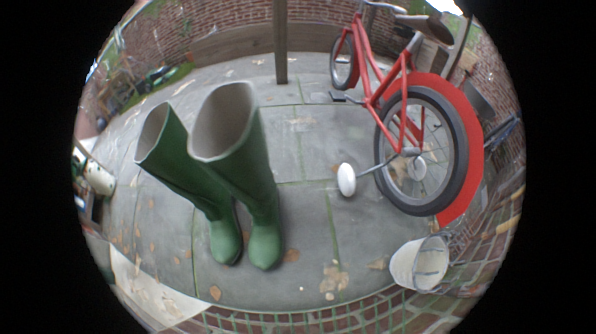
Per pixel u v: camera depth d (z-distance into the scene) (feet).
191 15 2.710
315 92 2.641
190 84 3.227
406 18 0.505
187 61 4.965
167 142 0.498
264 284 0.995
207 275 0.952
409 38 3.629
